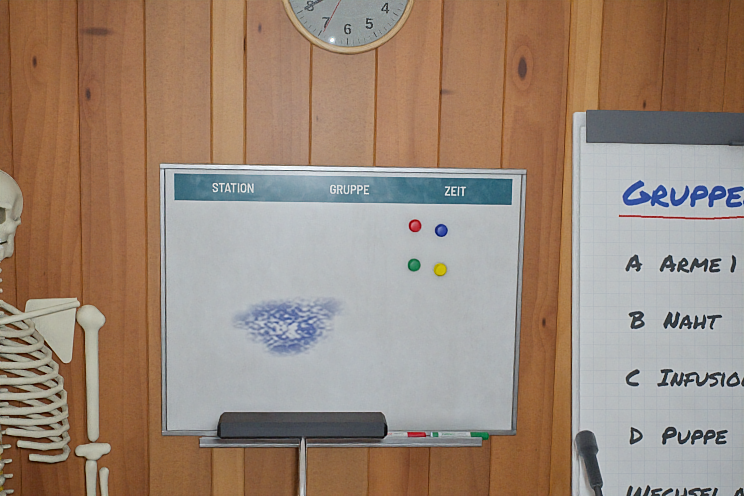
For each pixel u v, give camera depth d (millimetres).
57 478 2246
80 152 2155
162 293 2168
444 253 2202
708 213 1876
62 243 2178
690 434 1860
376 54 2173
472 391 2248
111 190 2170
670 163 1874
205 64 2148
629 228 1864
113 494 2259
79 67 2132
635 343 1858
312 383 2221
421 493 2307
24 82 2128
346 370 2222
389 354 2224
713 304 1871
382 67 2174
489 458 2307
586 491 1843
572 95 2210
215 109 2162
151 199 2178
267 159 2184
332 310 2202
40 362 1787
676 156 1875
